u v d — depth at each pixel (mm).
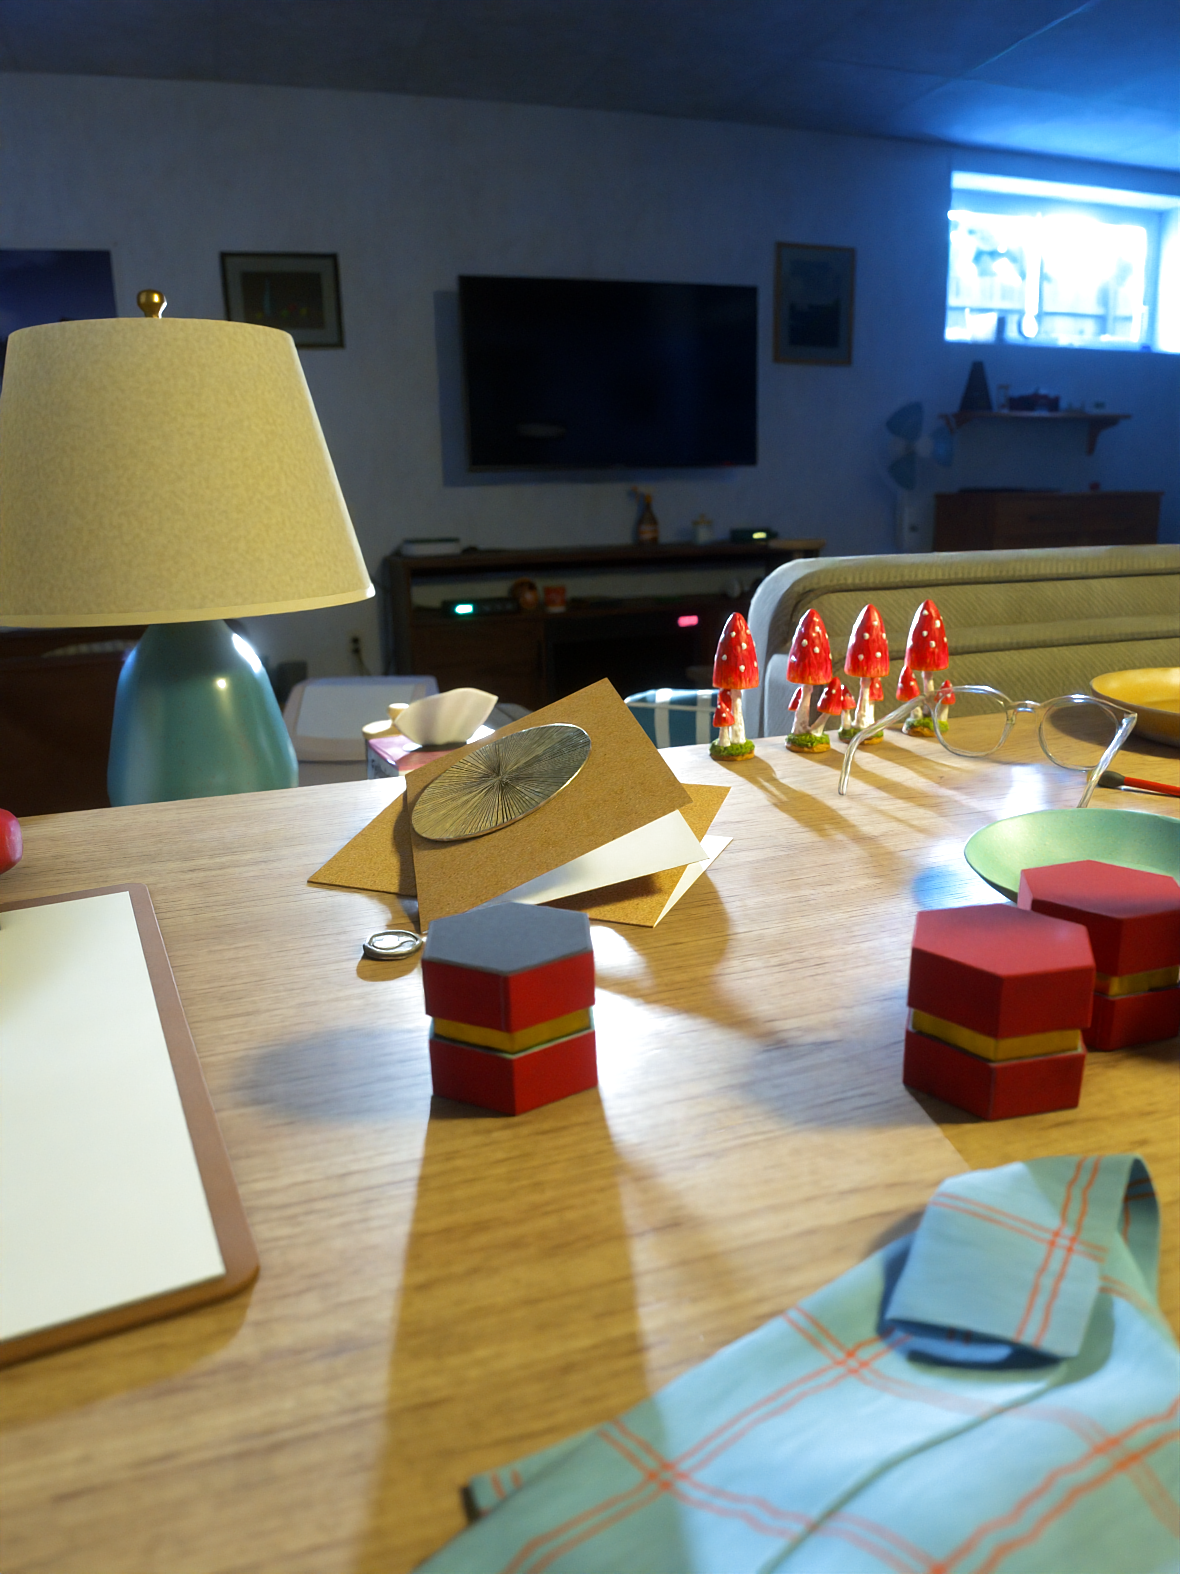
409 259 3799
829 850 555
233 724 857
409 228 3773
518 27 3153
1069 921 349
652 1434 205
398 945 444
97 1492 199
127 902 495
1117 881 369
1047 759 725
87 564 728
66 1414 217
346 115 3617
